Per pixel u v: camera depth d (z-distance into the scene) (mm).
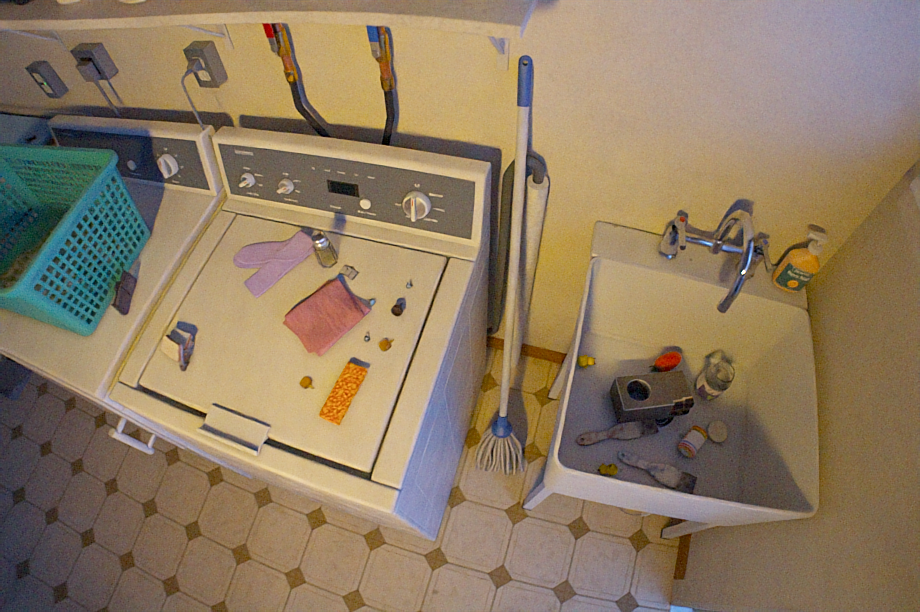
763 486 995
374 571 1498
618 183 1043
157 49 1018
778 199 924
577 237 1240
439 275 1013
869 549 641
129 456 1688
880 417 708
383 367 905
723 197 976
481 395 1829
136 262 1055
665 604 1405
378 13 553
